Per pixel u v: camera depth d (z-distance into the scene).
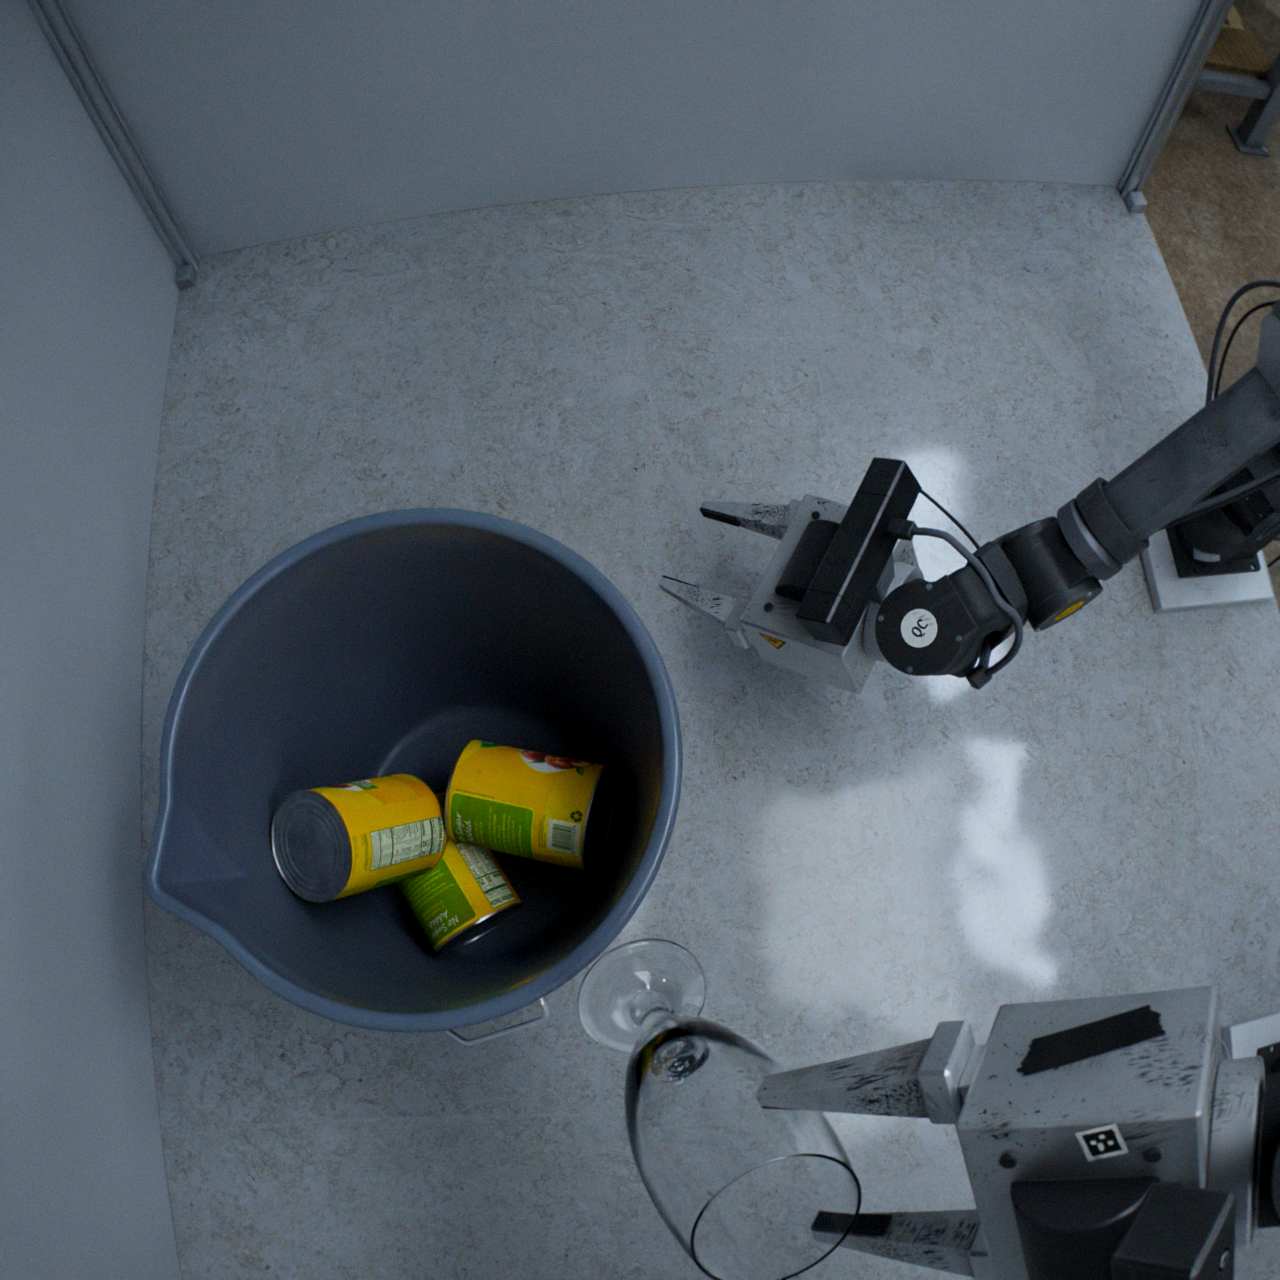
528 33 0.831
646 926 0.854
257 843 0.708
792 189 1.060
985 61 0.887
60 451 0.778
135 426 0.932
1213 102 2.136
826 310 1.014
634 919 0.856
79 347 0.811
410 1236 0.782
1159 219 2.012
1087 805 0.873
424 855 0.759
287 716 0.752
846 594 0.668
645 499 0.958
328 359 1.010
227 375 1.009
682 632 0.923
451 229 1.052
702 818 0.878
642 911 0.858
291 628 0.701
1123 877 0.854
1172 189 2.040
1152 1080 0.294
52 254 0.751
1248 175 2.064
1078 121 0.965
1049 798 0.876
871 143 1.006
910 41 0.864
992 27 0.842
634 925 0.855
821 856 0.867
